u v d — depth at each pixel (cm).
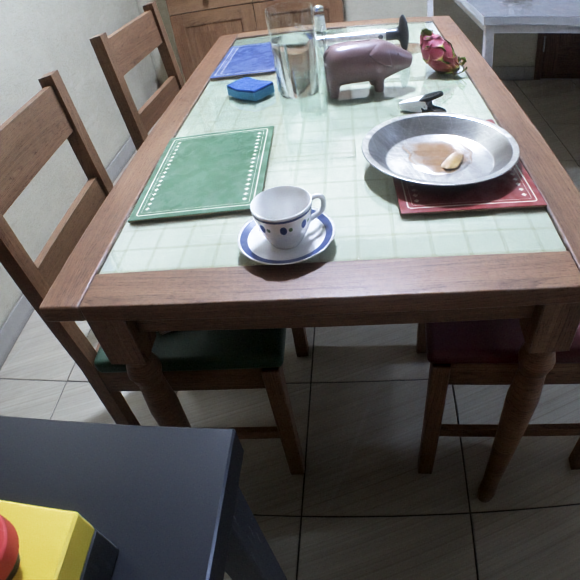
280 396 98.7
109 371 96.9
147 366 81.6
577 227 63.7
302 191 66.7
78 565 21.7
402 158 81.8
